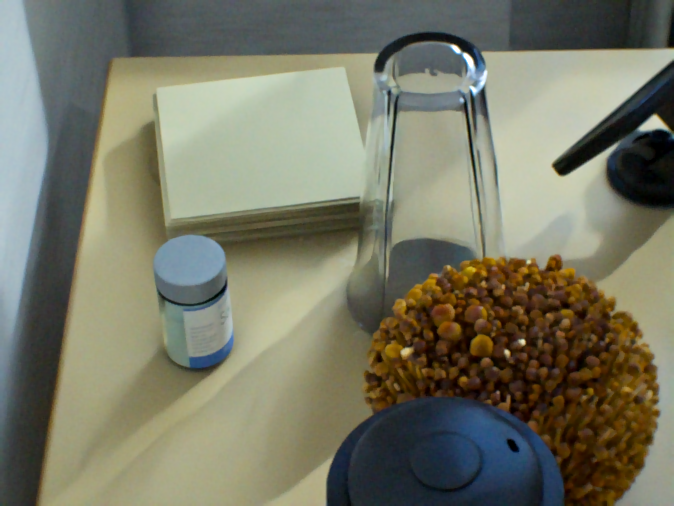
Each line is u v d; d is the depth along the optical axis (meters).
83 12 1.298
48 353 1.142
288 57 1.161
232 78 1.147
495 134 1.098
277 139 1.062
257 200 1.023
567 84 1.132
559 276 0.845
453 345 0.814
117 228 1.046
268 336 0.978
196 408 0.941
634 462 0.812
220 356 0.958
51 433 0.933
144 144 1.101
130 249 1.032
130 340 0.979
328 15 1.538
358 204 1.024
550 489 0.697
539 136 1.096
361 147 1.054
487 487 0.678
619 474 0.804
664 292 0.994
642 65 1.144
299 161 1.047
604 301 0.830
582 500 0.801
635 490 0.893
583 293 0.843
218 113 1.081
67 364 0.967
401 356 0.822
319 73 1.107
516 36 1.801
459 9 1.531
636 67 1.143
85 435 0.930
